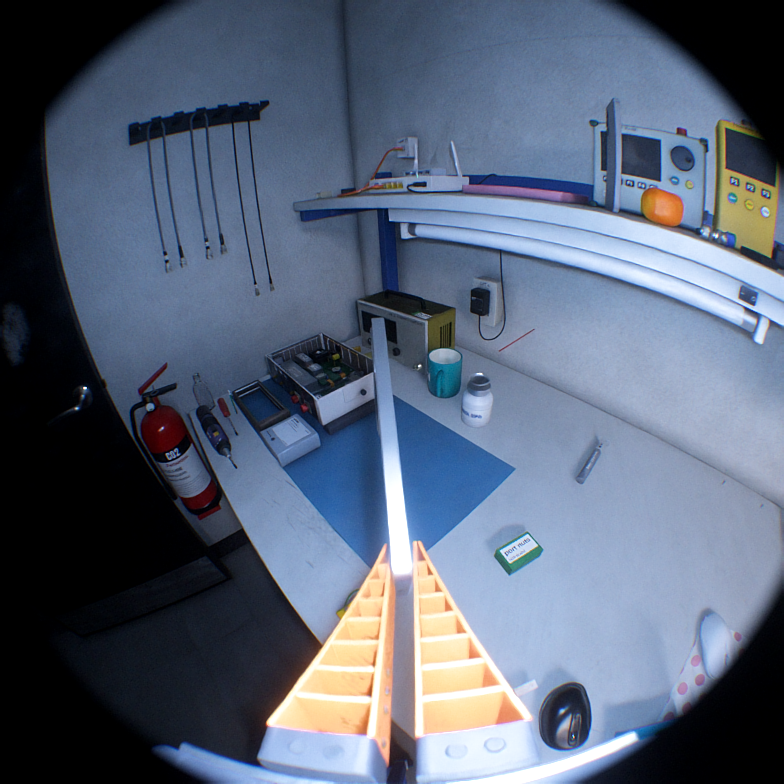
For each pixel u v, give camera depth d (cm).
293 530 51.5
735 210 21.4
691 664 20.6
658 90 30.0
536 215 36.0
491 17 42.4
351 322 131.0
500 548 44.3
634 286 55.1
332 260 114.3
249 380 110.6
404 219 57.5
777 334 31.4
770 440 36.5
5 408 44.1
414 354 87.4
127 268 69.5
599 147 37.2
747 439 41.7
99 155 49.1
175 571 97.8
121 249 66.1
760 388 37.3
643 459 56.8
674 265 27.4
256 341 107.1
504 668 30.3
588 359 70.5
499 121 59.5
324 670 7.1
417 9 51.7
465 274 89.1
